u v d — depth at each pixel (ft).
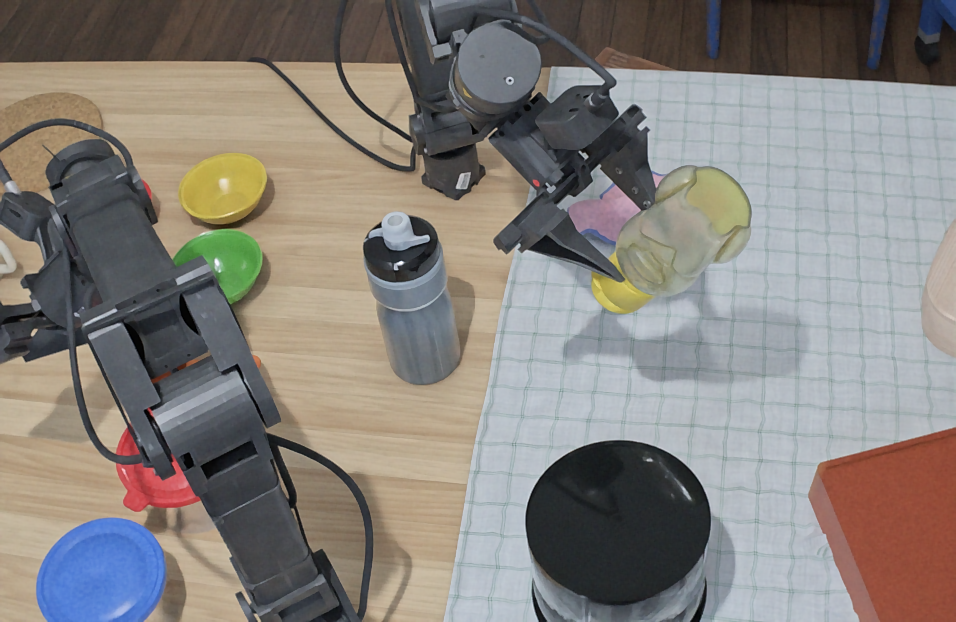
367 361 4.123
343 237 4.503
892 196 4.329
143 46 10.153
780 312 4.054
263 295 4.365
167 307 2.460
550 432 3.856
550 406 3.919
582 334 4.089
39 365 4.274
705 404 3.856
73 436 4.055
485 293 4.255
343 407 4.012
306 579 3.066
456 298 4.256
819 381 3.859
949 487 3.382
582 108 2.895
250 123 4.976
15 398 4.189
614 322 4.106
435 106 3.990
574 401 3.921
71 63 5.406
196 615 3.578
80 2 10.723
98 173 3.024
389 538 3.681
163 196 4.758
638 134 3.189
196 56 9.965
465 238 4.431
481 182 4.604
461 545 3.635
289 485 3.012
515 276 4.284
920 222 4.236
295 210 4.621
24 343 3.295
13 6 10.845
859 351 3.915
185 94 5.152
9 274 4.586
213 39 10.087
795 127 4.608
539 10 3.587
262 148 4.869
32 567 3.739
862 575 3.238
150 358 2.483
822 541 3.481
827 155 4.495
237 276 4.411
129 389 2.401
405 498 3.765
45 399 4.171
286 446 2.870
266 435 2.823
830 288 4.094
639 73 4.882
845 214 4.299
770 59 9.151
